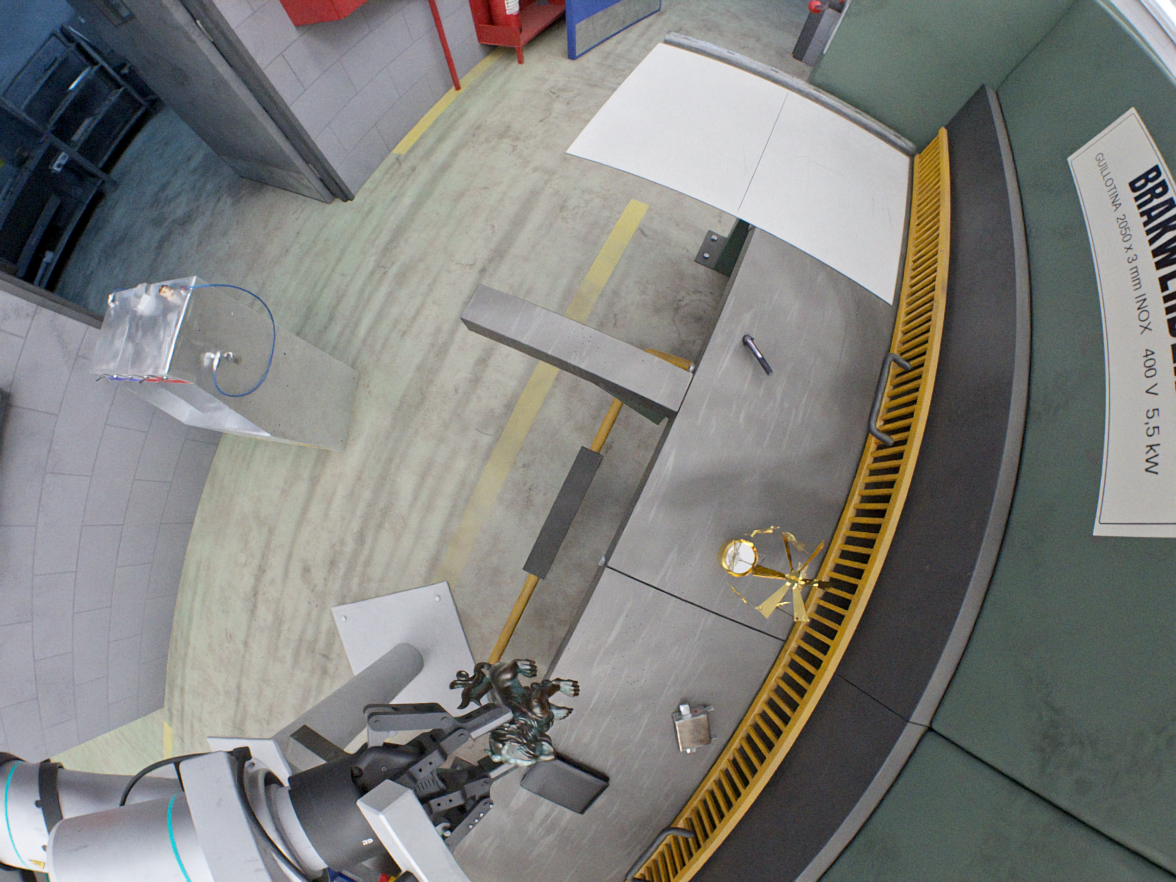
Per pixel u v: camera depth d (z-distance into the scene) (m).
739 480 0.534
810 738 0.375
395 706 0.244
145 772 0.138
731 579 0.522
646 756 0.500
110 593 0.959
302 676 1.344
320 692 1.339
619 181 1.521
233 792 0.136
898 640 0.334
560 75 1.593
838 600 0.518
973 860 0.132
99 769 1.217
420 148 1.549
